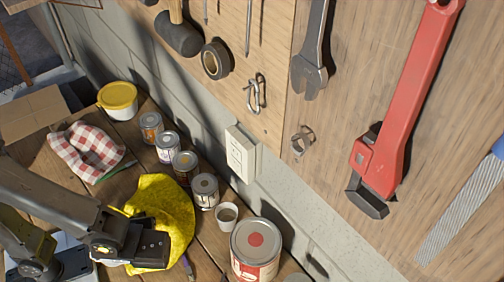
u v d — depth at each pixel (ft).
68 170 3.582
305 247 2.784
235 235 2.698
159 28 2.353
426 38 1.044
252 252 2.626
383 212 1.558
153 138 3.689
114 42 4.344
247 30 1.708
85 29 5.252
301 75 1.575
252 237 2.692
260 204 3.099
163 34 2.333
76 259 2.954
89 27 4.998
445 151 1.298
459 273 1.520
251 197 3.190
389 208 1.690
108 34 4.389
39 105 5.934
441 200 1.418
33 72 8.785
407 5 1.153
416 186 1.490
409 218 1.613
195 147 3.786
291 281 2.582
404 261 1.786
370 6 1.263
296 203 2.557
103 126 3.918
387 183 1.431
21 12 10.360
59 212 2.036
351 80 1.499
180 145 3.577
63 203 2.064
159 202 3.162
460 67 1.109
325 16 1.348
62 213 2.044
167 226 3.057
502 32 0.965
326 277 2.738
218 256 3.045
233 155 2.680
